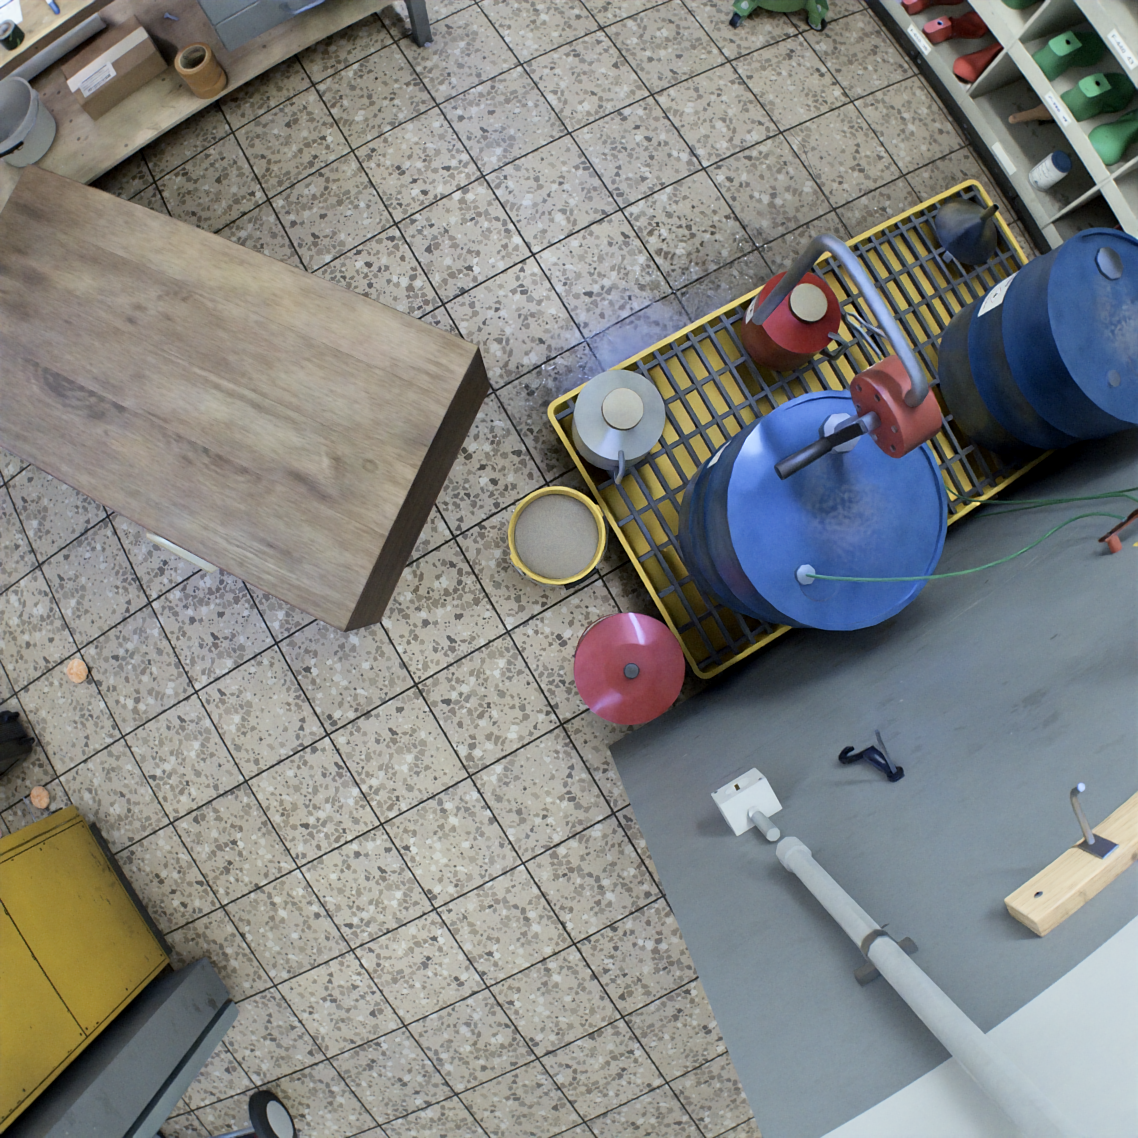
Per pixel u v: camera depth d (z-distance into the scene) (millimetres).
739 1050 708
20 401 1837
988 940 643
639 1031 2253
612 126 2311
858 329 2145
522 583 2281
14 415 1836
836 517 1580
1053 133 2186
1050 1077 449
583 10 2321
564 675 2276
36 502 2283
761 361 2123
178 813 2264
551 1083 2248
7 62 1405
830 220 2307
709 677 2137
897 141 2314
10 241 1847
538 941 2259
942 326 2160
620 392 1878
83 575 2278
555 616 2279
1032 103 2189
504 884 2263
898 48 2322
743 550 1578
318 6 2106
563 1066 2249
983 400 1954
